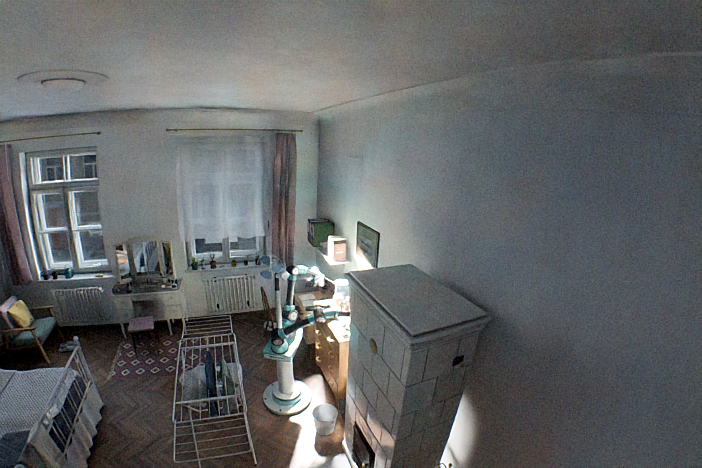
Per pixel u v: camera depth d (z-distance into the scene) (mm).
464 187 1973
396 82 2000
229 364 3336
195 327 4374
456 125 1986
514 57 1165
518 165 1569
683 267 847
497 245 1747
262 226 4645
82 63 1170
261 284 4927
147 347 3715
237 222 4469
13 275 2935
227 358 3799
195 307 4554
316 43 1241
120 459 2053
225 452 2436
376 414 1941
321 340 3556
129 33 923
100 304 3880
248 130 4227
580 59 994
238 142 4148
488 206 1795
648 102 909
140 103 2867
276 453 2522
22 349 2954
